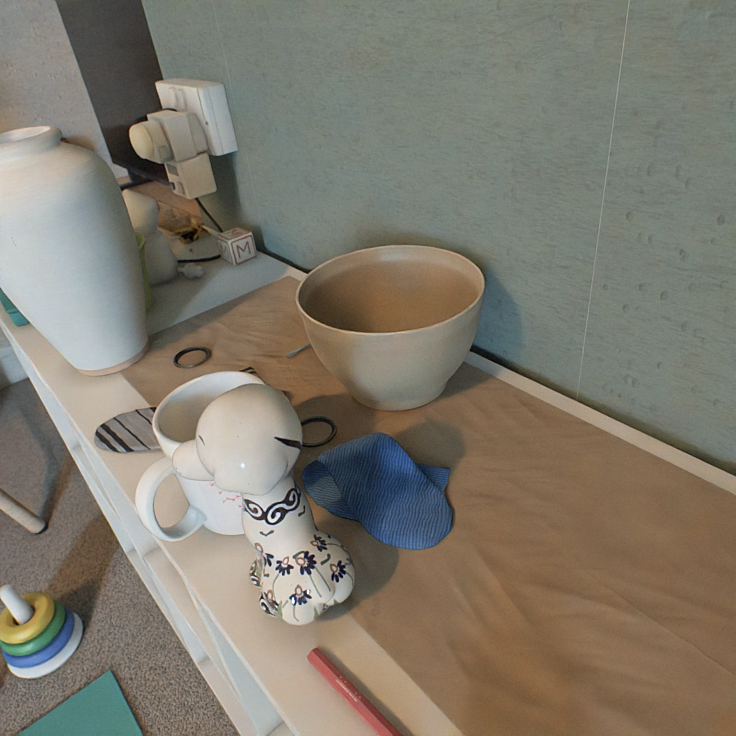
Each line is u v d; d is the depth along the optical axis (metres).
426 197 0.571
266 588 0.345
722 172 0.361
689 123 0.363
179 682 0.979
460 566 0.391
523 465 0.460
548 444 0.476
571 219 0.458
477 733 0.307
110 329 0.596
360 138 0.607
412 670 0.338
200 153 0.800
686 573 0.369
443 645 0.348
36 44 1.522
